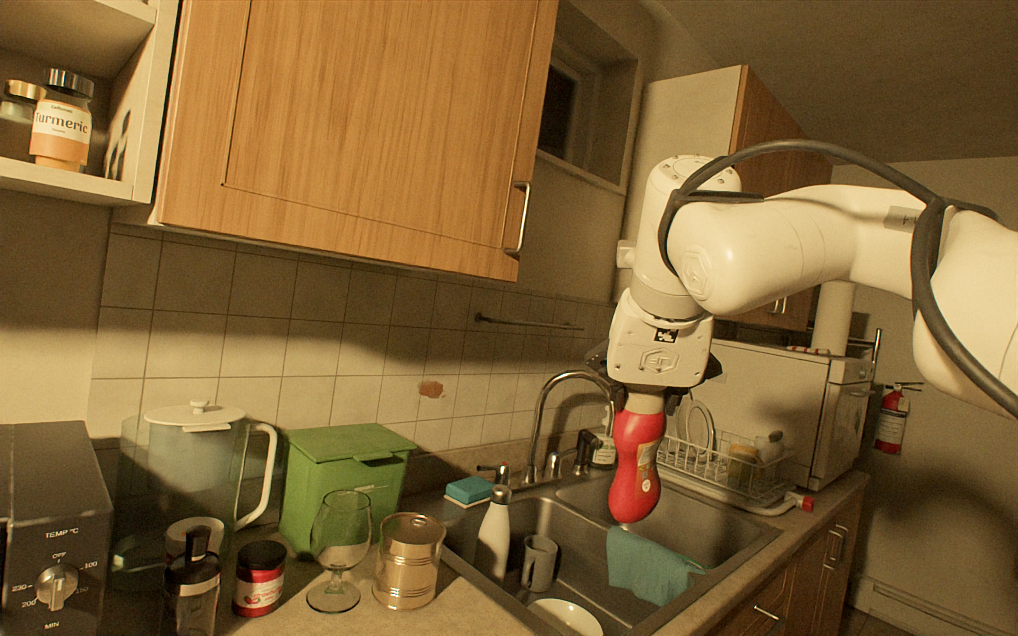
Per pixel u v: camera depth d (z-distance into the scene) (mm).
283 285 906
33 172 437
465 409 1254
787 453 1628
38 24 527
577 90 1681
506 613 777
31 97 550
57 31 540
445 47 699
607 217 1585
